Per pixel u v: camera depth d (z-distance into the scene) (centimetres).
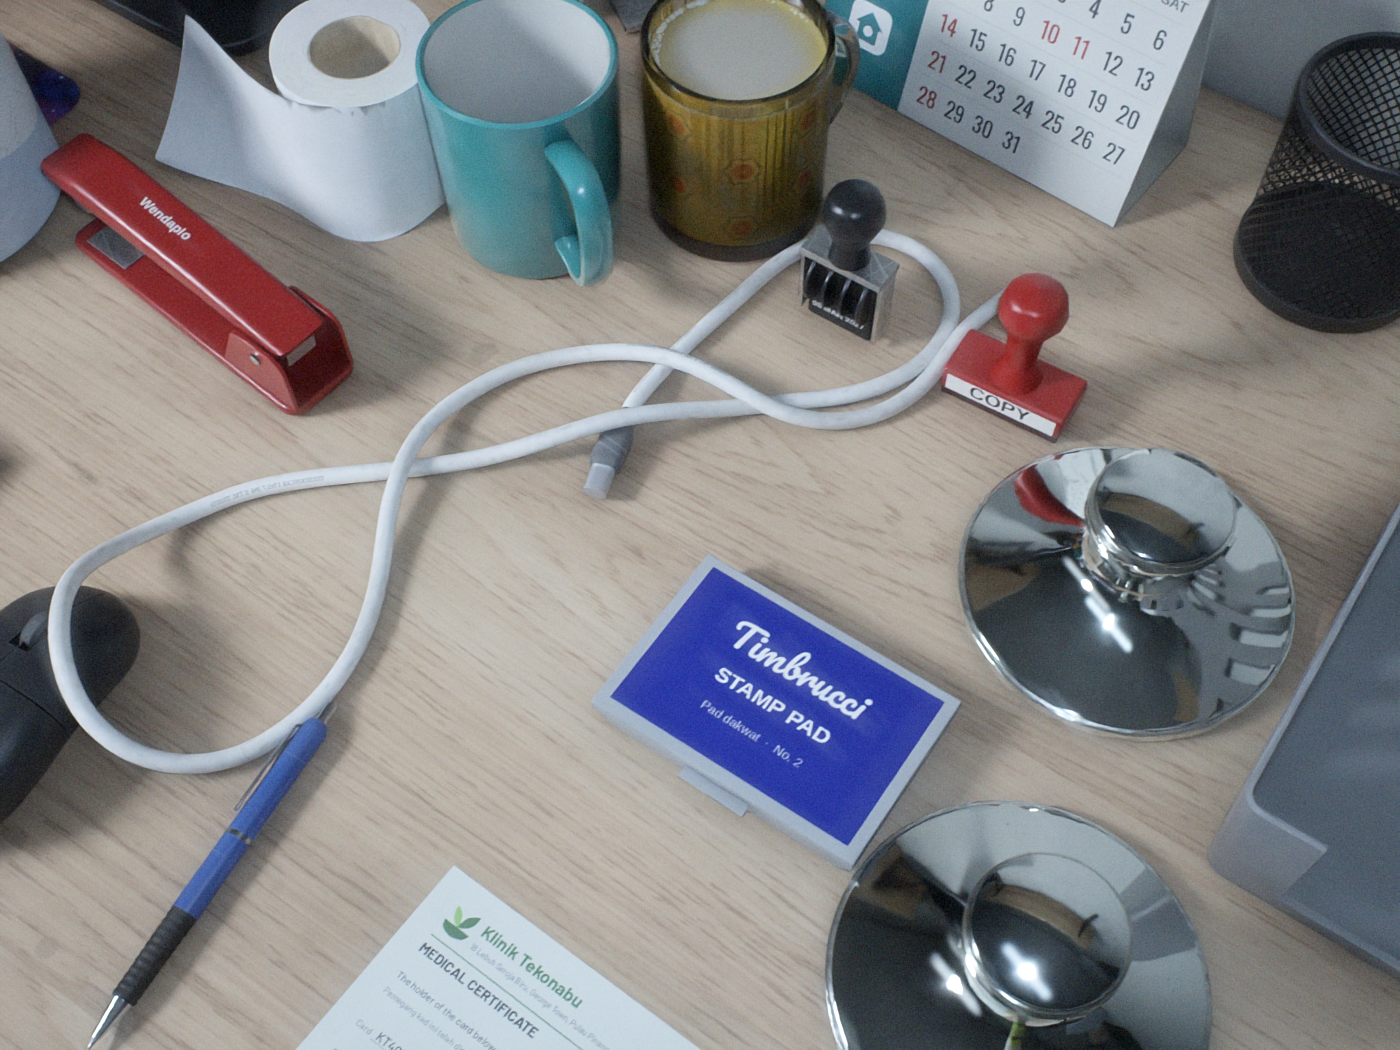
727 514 64.6
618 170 69.0
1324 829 57.4
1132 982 53.3
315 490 65.1
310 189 70.6
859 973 53.9
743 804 56.9
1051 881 49.6
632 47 78.8
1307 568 63.5
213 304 64.7
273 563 63.3
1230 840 54.1
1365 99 73.5
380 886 56.4
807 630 60.1
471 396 66.9
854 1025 53.2
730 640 59.8
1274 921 56.0
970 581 62.1
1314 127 62.7
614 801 58.2
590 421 64.6
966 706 60.2
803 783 56.9
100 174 66.5
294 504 64.7
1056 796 58.4
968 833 56.5
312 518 64.4
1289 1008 54.4
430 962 55.0
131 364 68.4
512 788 58.4
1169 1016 53.1
